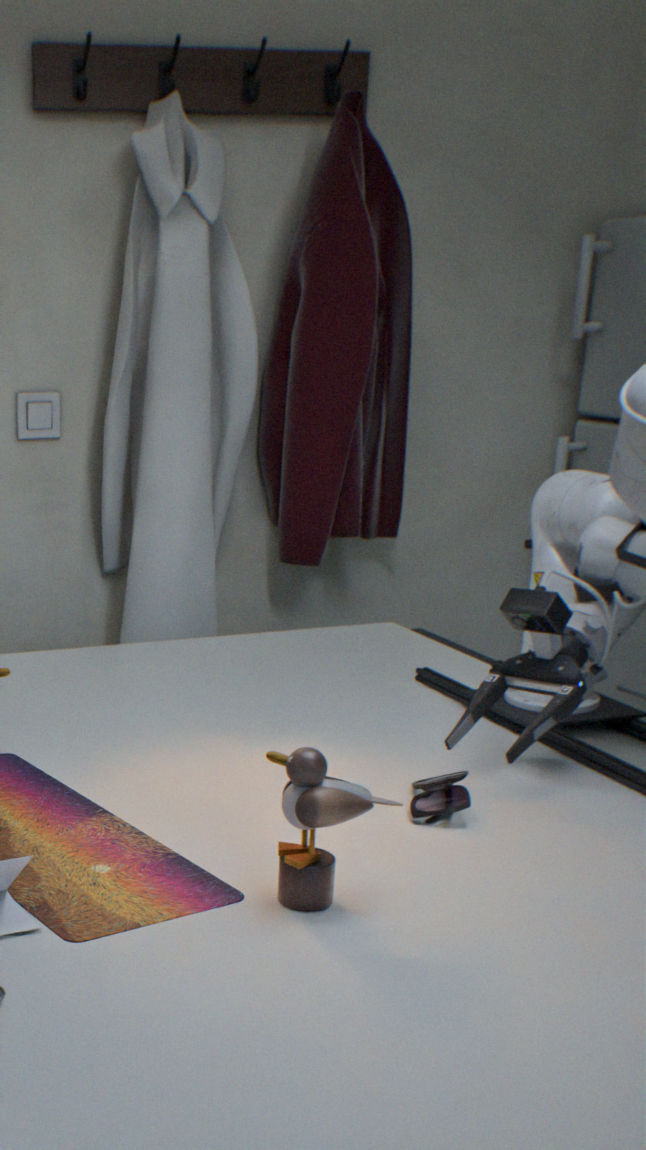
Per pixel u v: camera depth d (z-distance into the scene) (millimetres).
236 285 2386
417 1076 1038
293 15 2341
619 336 2566
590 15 2473
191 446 2388
